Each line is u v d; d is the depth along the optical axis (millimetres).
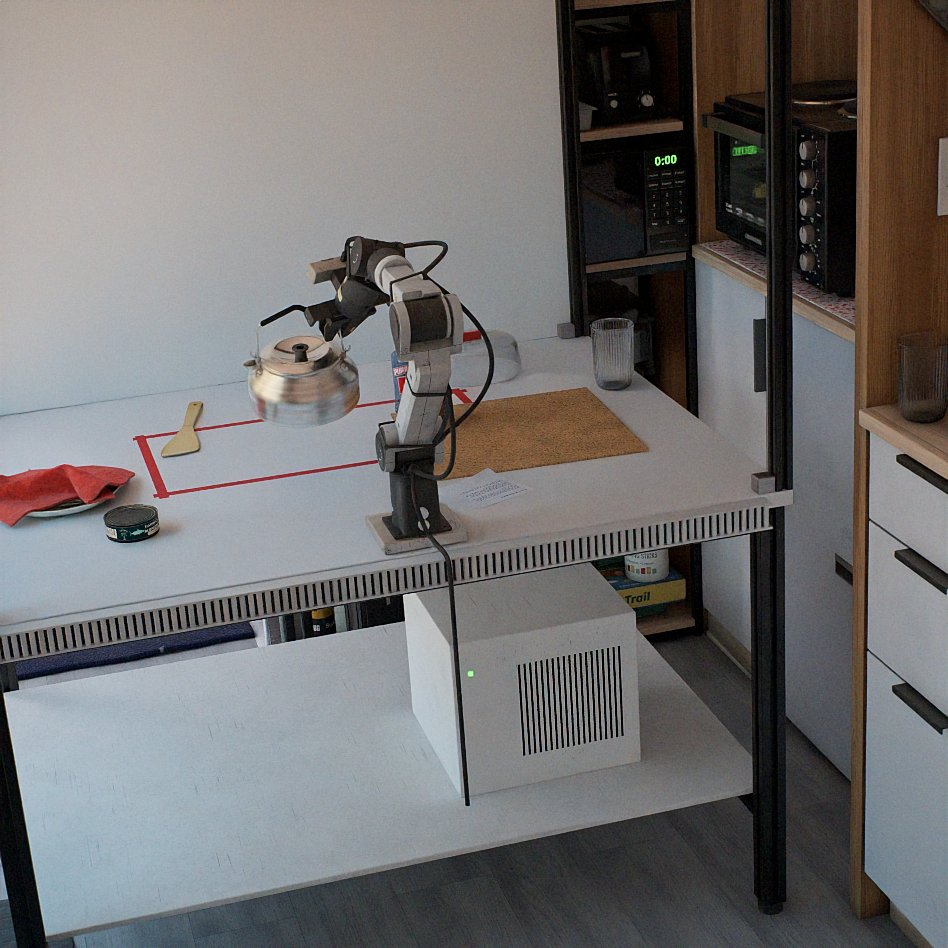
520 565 2735
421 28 3469
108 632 2589
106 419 3423
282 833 3045
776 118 2648
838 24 3769
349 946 3128
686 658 4078
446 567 2704
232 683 3584
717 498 2844
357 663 3632
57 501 2953
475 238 3635
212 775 3245
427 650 3196
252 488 3021
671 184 3768
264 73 3415
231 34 3375
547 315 3732
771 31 2608
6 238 3381
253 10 3372
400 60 3478
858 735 2994
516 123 3582
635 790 3102
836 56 3791
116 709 3511
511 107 3569
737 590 3929
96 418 3433
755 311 3602
